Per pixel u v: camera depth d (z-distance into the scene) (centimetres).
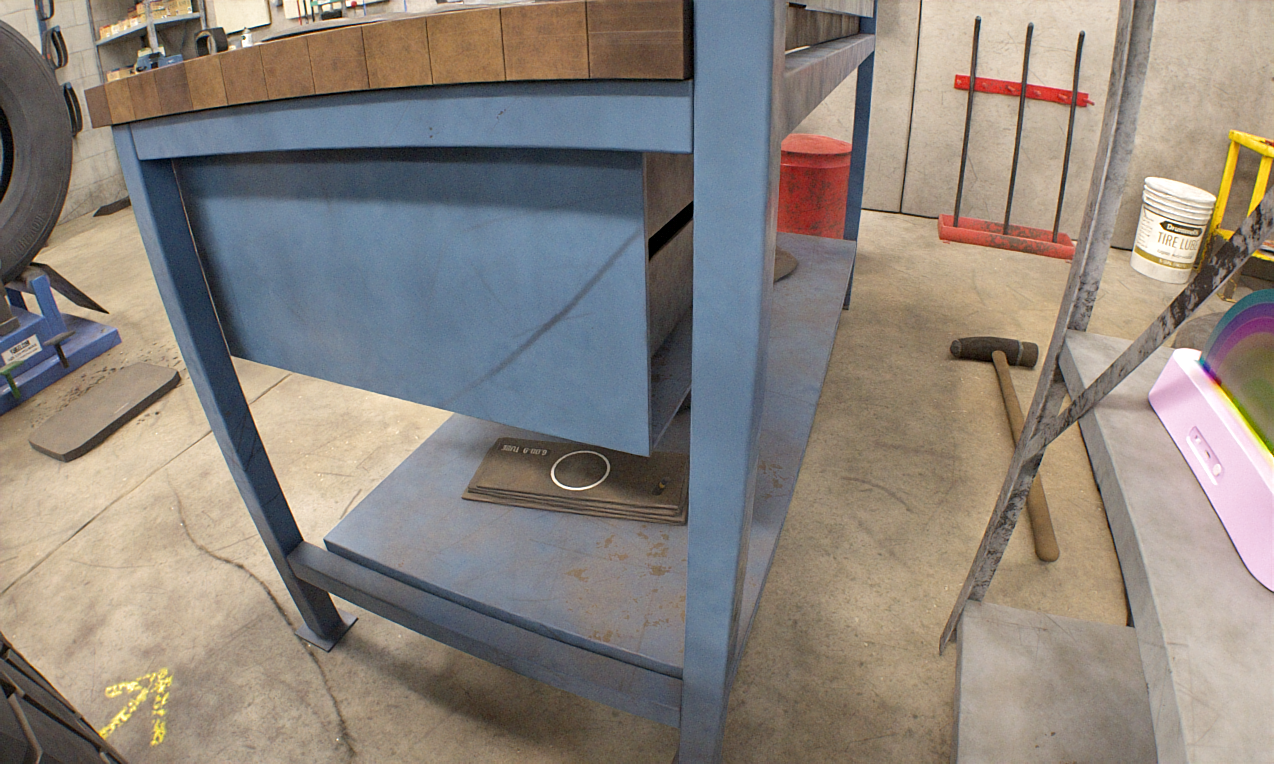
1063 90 225.2
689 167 69.1
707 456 45.9
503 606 75.8
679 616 74.0
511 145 39.8
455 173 48.8
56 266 285.5
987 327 182.7
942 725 79.2
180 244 62.9
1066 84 224.3
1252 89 188.4
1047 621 80.2
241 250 63.7
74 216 386.1
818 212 206.3
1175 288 209.7
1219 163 209.3
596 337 51.5
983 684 73.1
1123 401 50.4
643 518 88.0
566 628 72.9
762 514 88.6
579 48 34.0
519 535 86.5
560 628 72.9
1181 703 25.7
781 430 105.5
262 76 43.1
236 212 61.1
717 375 42.3
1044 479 122.5
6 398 154.9
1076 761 61.4
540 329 53.2
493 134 39.8
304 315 64.5
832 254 174.9
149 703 81.0
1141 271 221.9
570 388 55.1
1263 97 187.4
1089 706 67.5
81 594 98.6
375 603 79.8
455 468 99.3
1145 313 190.3
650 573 80.1
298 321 65.4
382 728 82.0
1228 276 28.8
